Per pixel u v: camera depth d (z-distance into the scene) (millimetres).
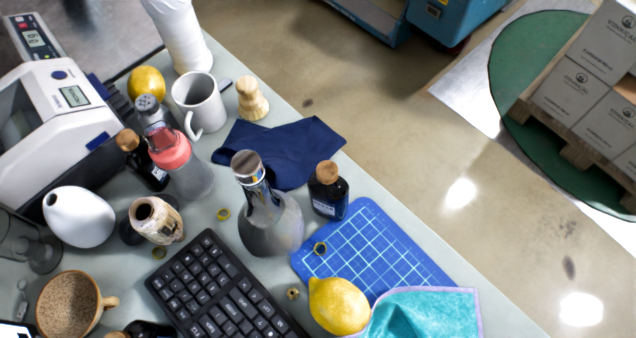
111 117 543
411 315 497
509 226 1510
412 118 1769
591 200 1557
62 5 871
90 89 564
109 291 544
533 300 1367
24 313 520
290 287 547
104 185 629
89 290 531
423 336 487
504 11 2120
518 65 1930
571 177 1612
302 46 1999
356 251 568
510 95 1831
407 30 1887
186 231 589
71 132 502
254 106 659
